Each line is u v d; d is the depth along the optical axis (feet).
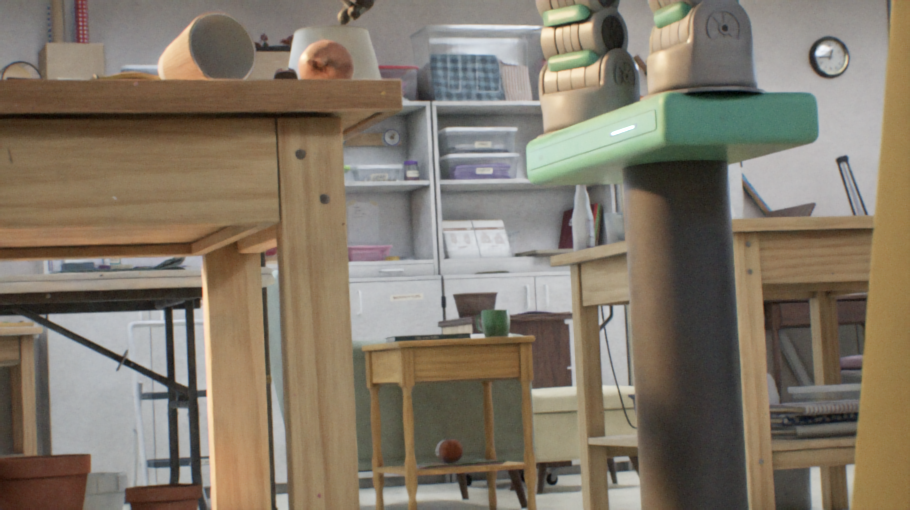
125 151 8.128
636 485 24.895
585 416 18.070
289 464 8.285
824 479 18.871
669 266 9.912
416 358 19.536
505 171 28.484
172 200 8.172
